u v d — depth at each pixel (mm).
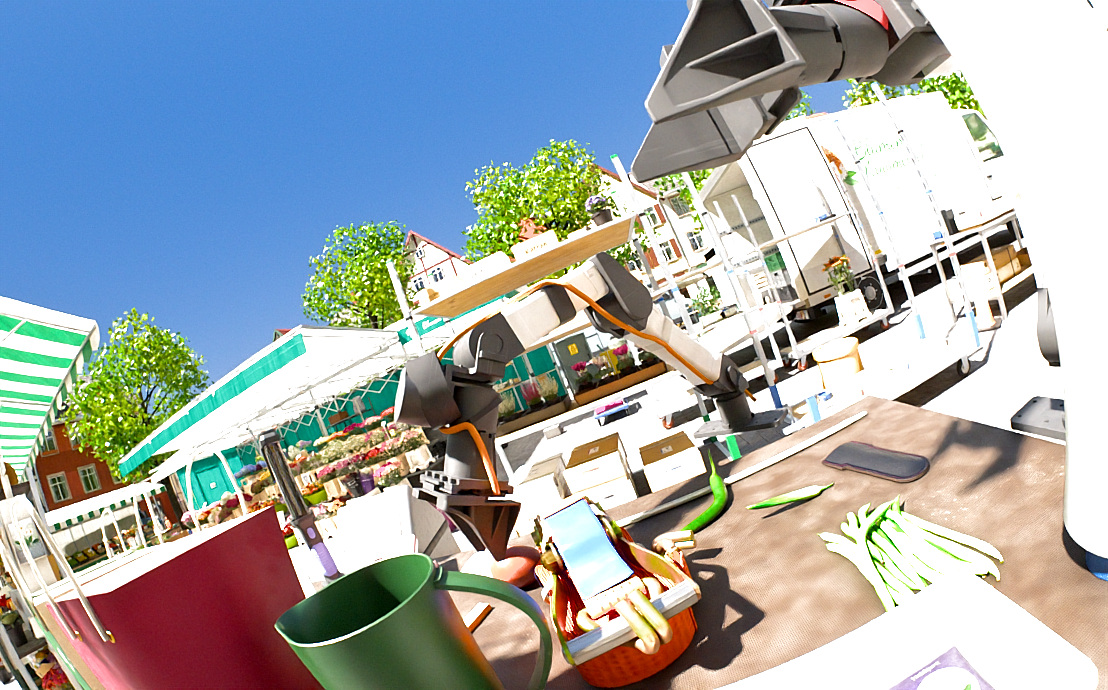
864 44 163
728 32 149
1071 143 70
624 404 5109
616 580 294
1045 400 251
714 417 3524
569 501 401
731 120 223
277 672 198
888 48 164
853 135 3975
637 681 256
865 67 178
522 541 637
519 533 2028
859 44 163
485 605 445
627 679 256
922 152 3840
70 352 1161
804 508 392
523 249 2006
